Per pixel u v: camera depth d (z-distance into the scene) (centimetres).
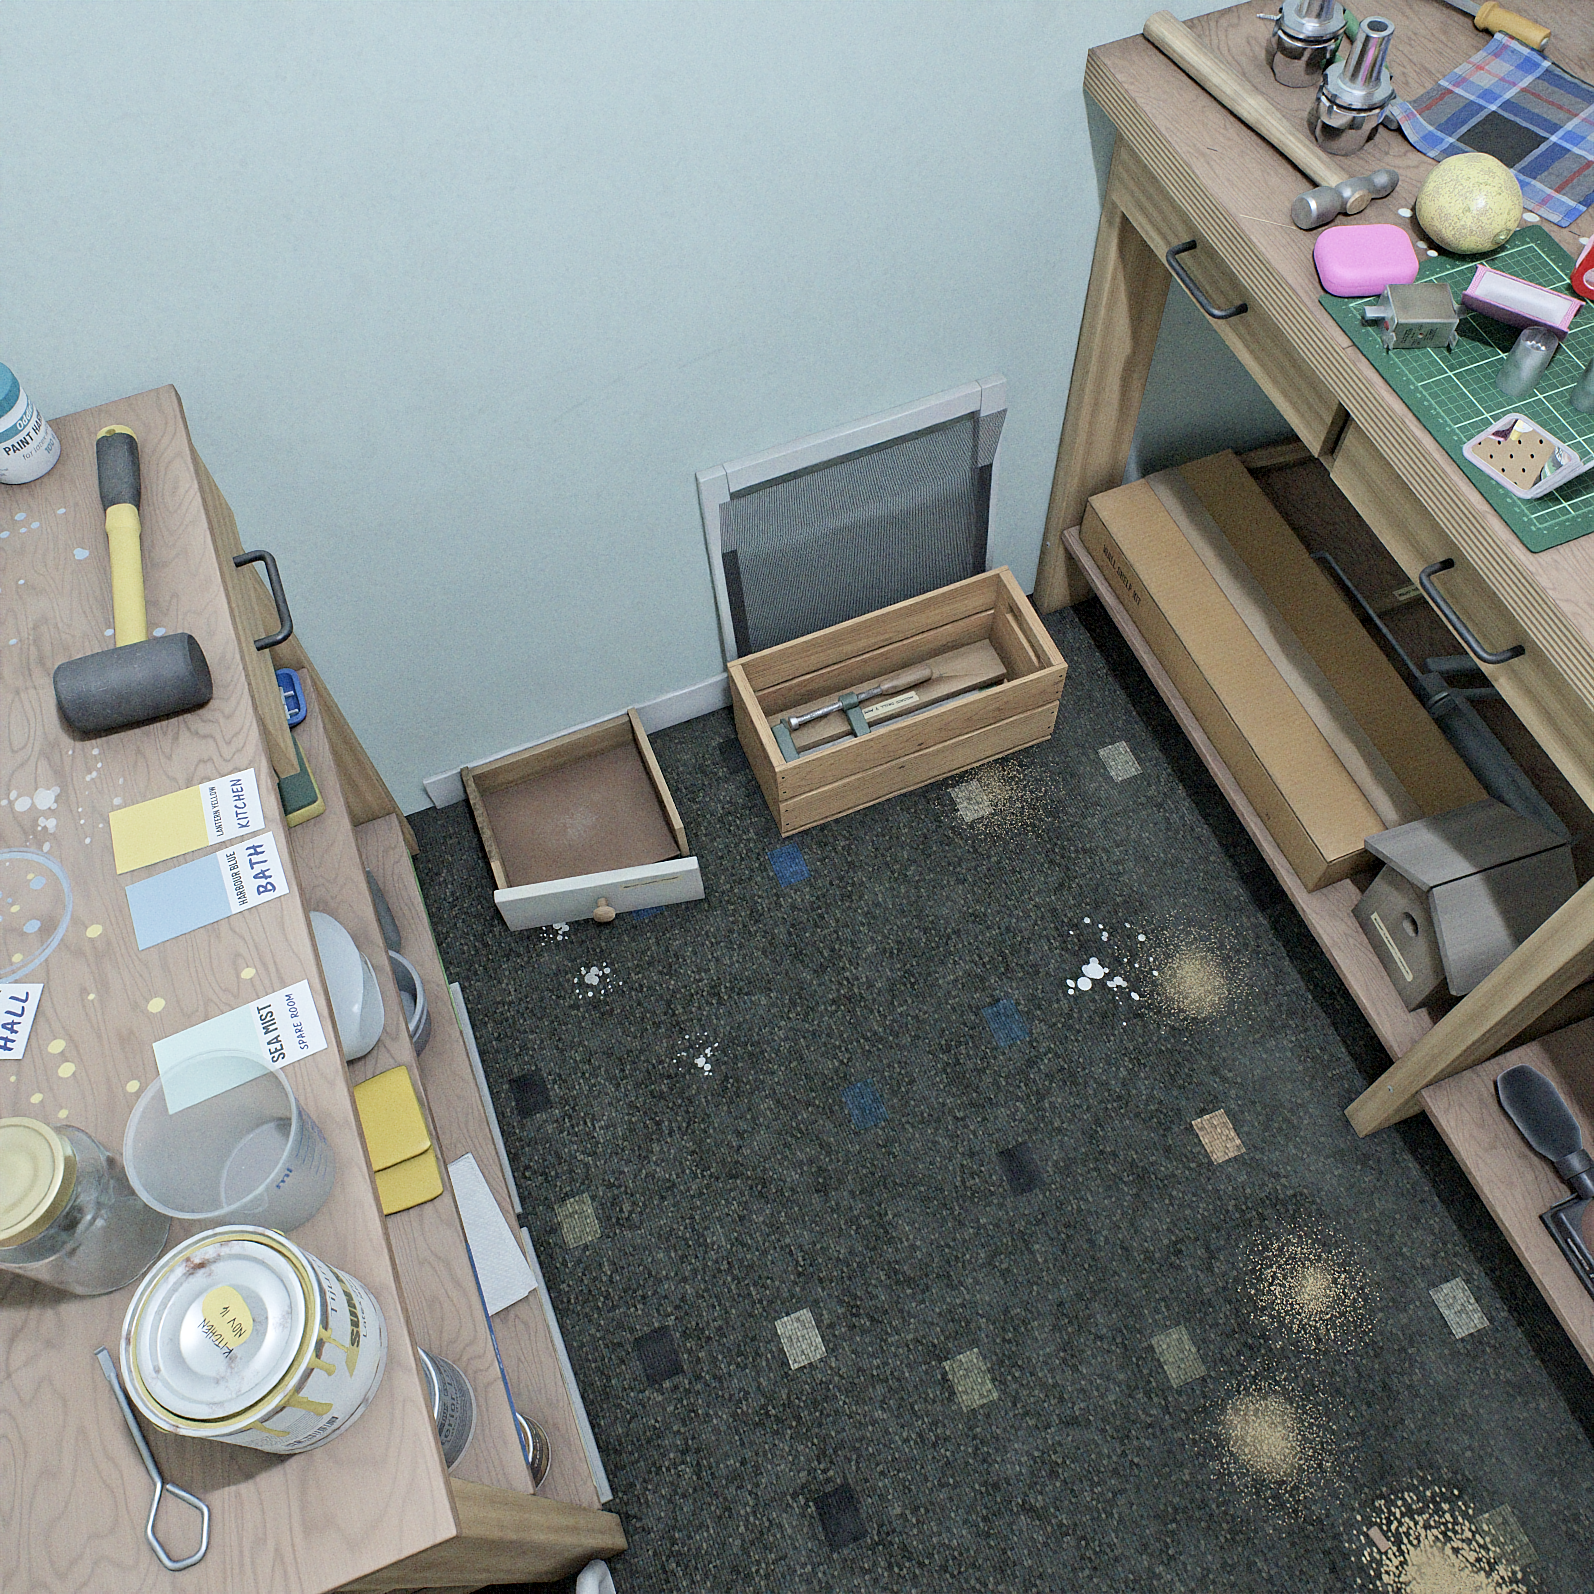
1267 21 137.0
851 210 142.2
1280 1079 177.7
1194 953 186.4
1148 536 184.6
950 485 181.0
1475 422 110.8
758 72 125.5
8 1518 82.3
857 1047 182.2
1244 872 191.8
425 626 169.9
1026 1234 169.9
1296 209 121.8
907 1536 154.9
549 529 164.1
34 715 109.8
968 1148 175.3
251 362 130.5
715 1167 175.5
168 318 123.7
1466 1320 163.0
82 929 100.6
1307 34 126.6
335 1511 81.7
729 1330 166.1
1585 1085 155.6
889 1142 176.1
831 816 197.9
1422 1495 154.6
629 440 157.1
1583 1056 157.2
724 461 165.7
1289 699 171.5
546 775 202.6
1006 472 188.2
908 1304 166.7
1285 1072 178.2
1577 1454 155.9
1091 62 136.7
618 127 124.8
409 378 138.8
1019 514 197.4
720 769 203.3
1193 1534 153.8
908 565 190.8
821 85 129.0
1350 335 115.9
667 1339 165.9
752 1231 171.5
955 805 198.8
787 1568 153.9
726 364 153.1
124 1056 95.8
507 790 201.7
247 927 100.1
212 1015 97.0
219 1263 77.3
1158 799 197.8
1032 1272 167.8
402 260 127.7
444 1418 110.1
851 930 190.2
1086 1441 158.7
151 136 110.3
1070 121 143.3
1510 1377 160.0
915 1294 167.2
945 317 159.8
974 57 132.7
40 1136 79.9
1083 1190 172.2
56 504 120.3
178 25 104.4
